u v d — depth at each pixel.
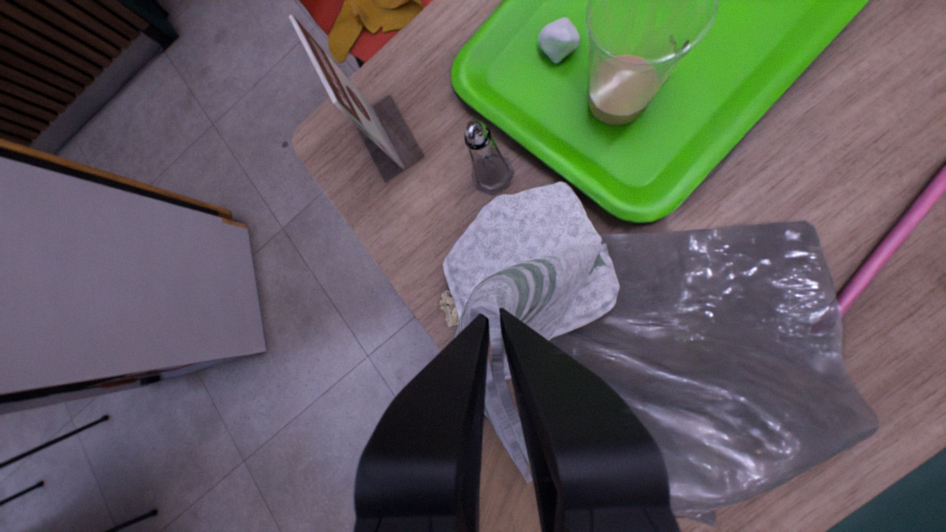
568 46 0.382
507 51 0.425
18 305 0.712
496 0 0.442
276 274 1.317
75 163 0.879
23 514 1.417
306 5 0.776
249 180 1.399
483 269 0.371
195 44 1.557
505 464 0.480
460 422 0.076
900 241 0.313
